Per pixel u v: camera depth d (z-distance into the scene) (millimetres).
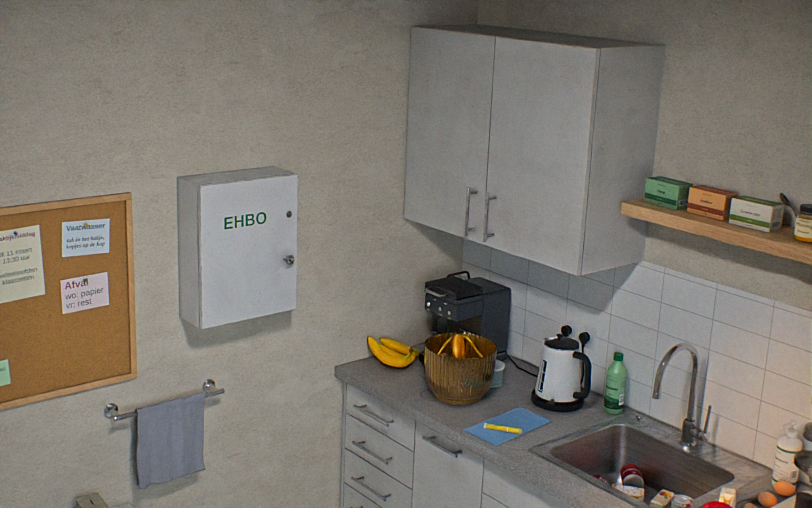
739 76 3158
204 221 3263
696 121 3297
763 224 3014
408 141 3880
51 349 3189
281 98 3517
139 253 3316
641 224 3477
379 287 3984
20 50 2940
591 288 3719
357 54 3672
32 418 3216
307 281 3762
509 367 3971
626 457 3526
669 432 3471
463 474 3489
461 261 4229
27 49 2952
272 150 3541
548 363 3597
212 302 3349
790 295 3129
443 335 3764
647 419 3558
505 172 3512
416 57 3780
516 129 3445
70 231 3140
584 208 3277
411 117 3848
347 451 4006
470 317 3846
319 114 3629
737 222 3075
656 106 3384
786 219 3104
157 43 3193
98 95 3113
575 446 3406
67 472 3333
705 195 3161
